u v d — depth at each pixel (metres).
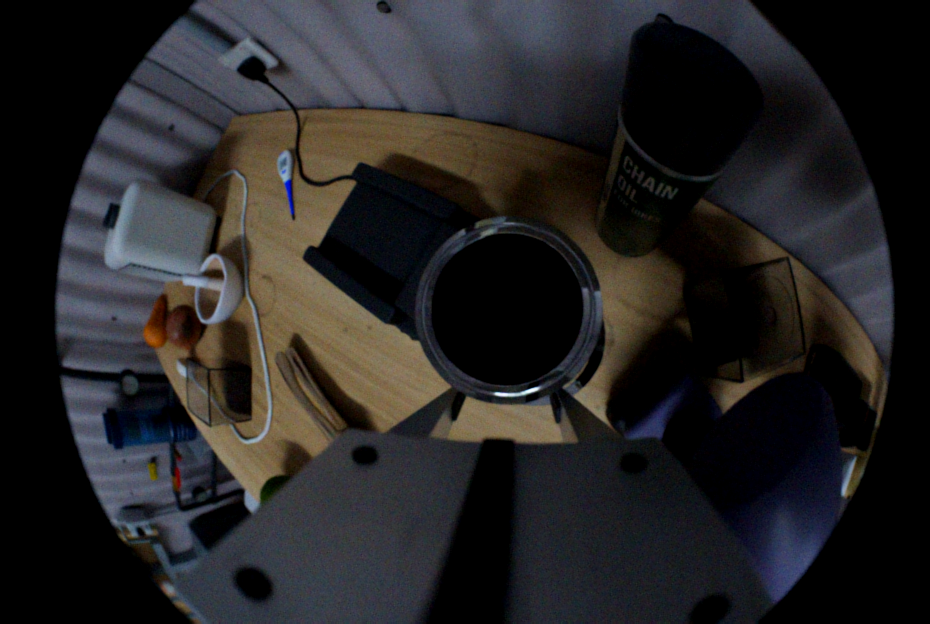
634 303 0.253
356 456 0.064
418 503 0.051
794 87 0.065
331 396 0.319
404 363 0.300
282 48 0.233
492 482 0.052
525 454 0.070
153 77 0.187
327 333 0.327
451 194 0.305
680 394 0.175
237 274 0.354
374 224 0.289
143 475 0.446
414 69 0.269
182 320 0.349
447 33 0.193
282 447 0.335
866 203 0.062
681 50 0.070
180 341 0.349
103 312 0.316
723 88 0.065
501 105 0.293
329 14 0.183
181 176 0.442
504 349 0.278
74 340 0.201
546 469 0.063
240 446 0.359
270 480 0.277
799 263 0.203
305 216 0.354
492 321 0.283
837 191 0.094
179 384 0.426
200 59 0.222
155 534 0.400
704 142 0.088
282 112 0.409
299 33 0.199
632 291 0.255
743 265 0.226
